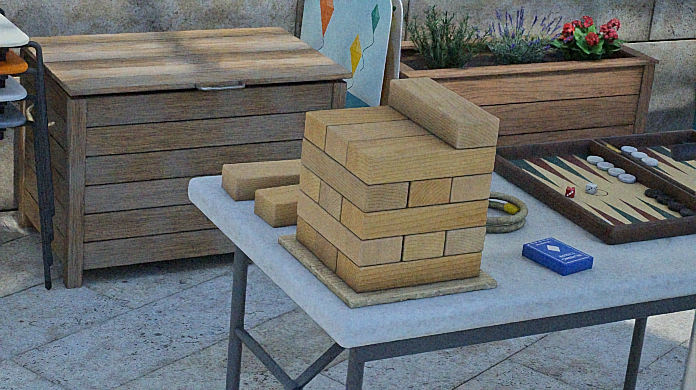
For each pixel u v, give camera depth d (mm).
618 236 2449
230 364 2648
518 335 2265
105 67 3822
